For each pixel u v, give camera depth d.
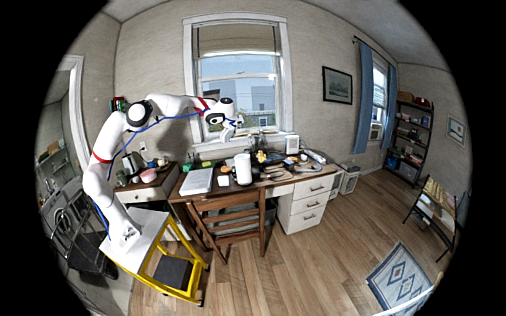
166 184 0.927
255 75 1.113
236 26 0.778
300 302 0.598
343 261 0.830
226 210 1.019
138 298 0.438
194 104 0.628
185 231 1.081
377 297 0.347
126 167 0.881
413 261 0.371
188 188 0.789
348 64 1.099
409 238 0.642
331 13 0.704
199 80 1.023
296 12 0.727
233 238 0.822
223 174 0.999
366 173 2.062
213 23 0.710
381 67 1.141
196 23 0.664
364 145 1.586
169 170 1.020
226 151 1.309
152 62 0.740
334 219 1.320
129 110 0.310
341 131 1.507
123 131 0.352
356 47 0.974
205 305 0.595
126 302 0.318
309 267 0.874
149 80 0.816
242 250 1.118
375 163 2.054
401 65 0.994
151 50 0.671
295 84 1.146
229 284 0.797
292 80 1.122
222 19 0.697
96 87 0.428
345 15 0.631
